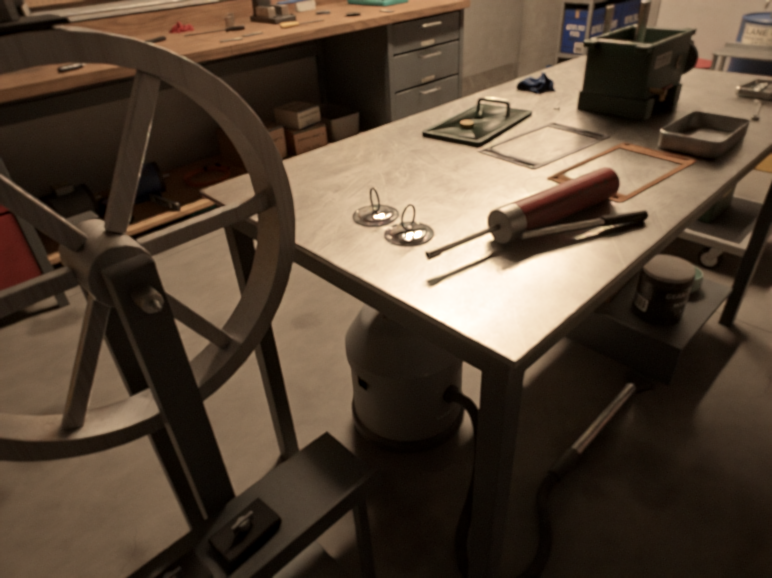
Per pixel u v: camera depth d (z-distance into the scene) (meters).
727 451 1.549
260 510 0.782
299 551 0.750
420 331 0.801
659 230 0.898
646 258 0.928
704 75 1.703
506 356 0.659
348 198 1.065
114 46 0.549
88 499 1.523
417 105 3.400
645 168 1.115
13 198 0.556
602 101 1.415
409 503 1.461
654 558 1.305
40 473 1.606
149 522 1.453
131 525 1.448
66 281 0.624
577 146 1.240
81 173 2.841
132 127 0.611
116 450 1.664
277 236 0.795
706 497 1.432
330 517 0.773
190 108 3.115
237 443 1.663
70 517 1.478
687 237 2.299
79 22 2.584
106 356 2.044
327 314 2.196
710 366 1.838
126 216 0.645
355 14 2.908
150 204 2.741
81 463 1.629
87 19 2.602
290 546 0.729
